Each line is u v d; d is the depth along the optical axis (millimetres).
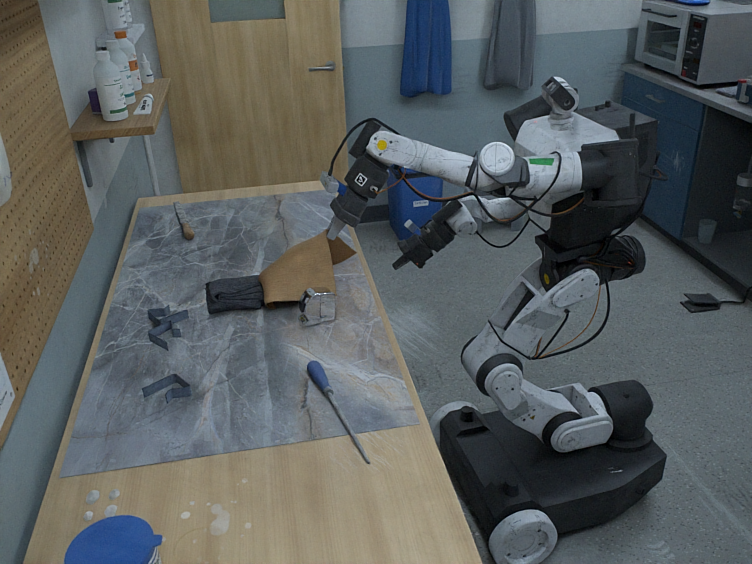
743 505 2277
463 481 2267
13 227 1187
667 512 2262
